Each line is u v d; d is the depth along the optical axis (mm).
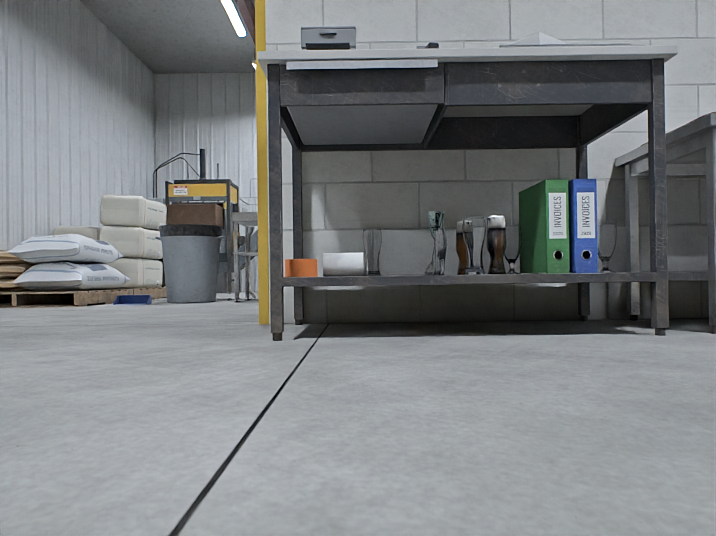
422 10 2420
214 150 9099
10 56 5369
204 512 458
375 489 503
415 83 1744
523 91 1753
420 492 494
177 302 4909
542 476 530
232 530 424
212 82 9107
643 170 2239
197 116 9085
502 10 2419
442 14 2419
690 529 416
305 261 1832
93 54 7050
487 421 735
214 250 5030
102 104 7279
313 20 2420
